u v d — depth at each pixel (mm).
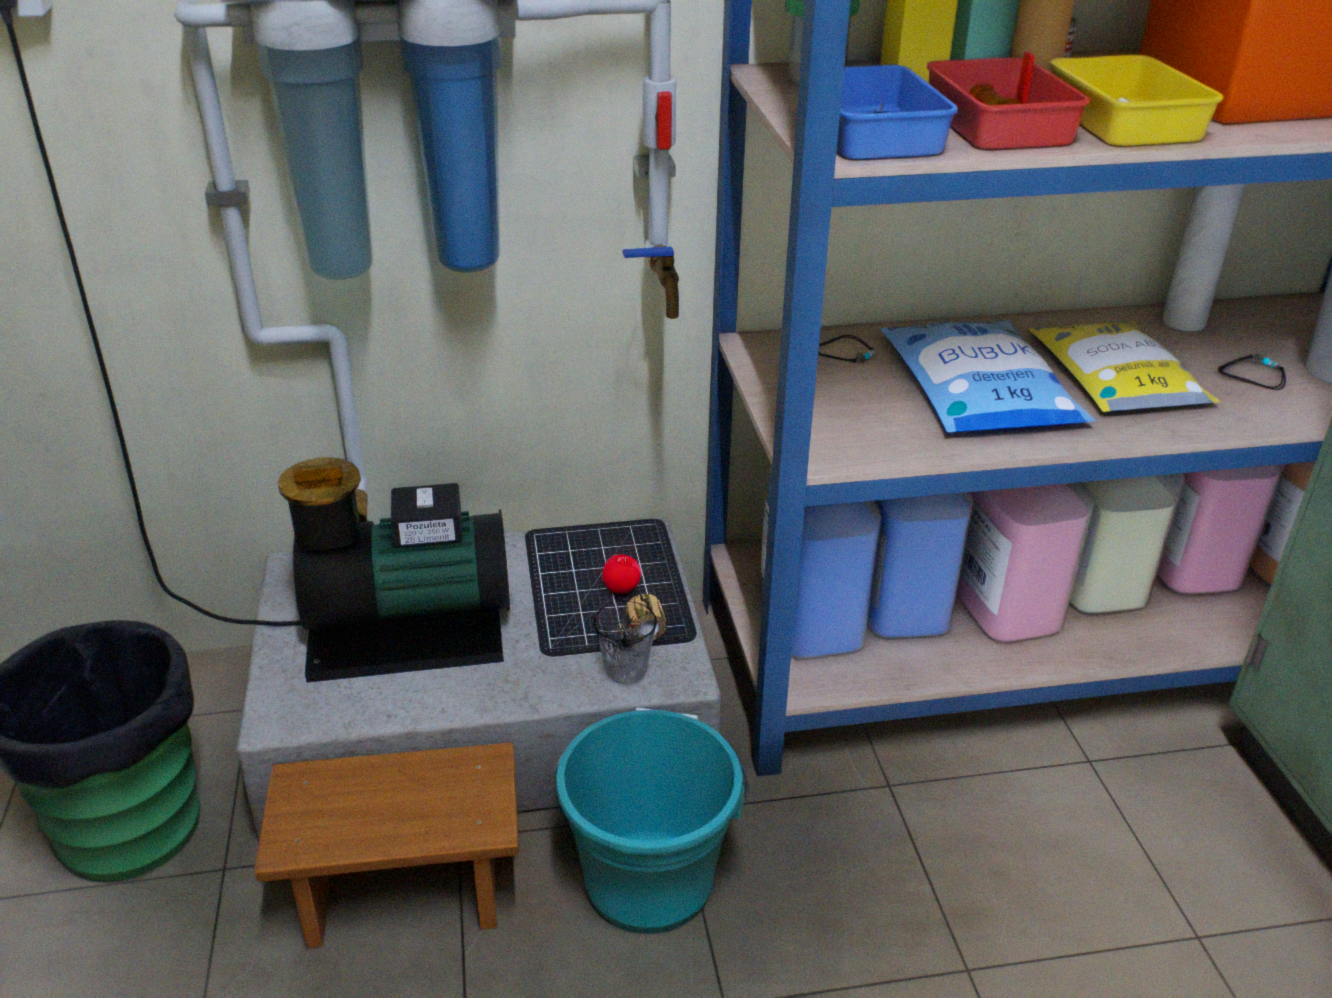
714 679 1675
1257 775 1789
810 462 1528
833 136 1263
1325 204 1879
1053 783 1770
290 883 1611
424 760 1573
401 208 1640
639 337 1805
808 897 1602
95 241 1597
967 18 1513
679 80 1609
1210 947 1550
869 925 1568
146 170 1559
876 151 1298
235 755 1795
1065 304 1898
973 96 1430
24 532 1812
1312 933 1570
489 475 1892
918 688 1752
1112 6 1654
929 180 1311
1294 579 1623
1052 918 1581
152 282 1639
